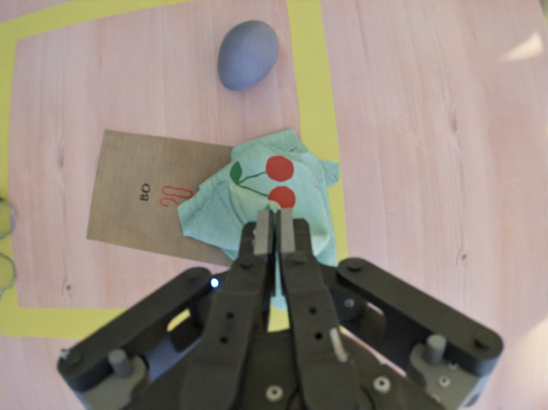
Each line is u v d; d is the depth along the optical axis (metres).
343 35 0.369
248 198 0.185
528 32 0.366
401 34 0.368
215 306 0.096
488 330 0.082
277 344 0.089
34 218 0.372
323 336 0.083
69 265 0.370
